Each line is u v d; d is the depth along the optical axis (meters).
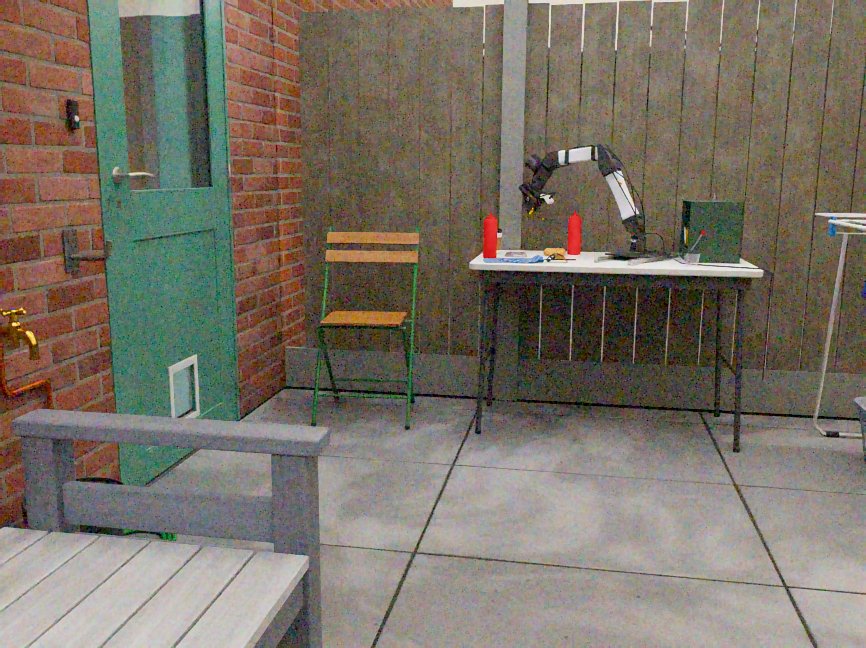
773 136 3.427
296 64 4.002
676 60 3.442
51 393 2.193
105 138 2.432
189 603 1.135
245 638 1.051
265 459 3.007
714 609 1.990
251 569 1.233
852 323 3.507
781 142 3.426
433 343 3.864
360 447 3.147
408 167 3.732
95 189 2.388
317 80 3.735
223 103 3.217
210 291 3.186
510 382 3.789
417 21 3.606
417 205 3.757
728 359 3.629
